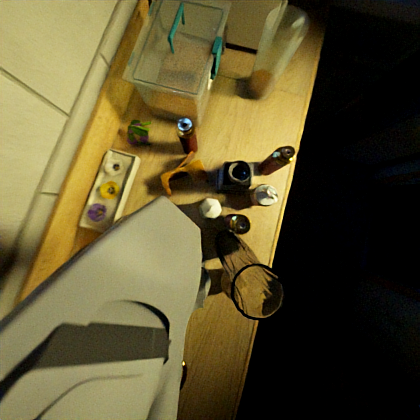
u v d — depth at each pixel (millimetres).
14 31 175
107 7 271
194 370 303
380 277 1008
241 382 299
